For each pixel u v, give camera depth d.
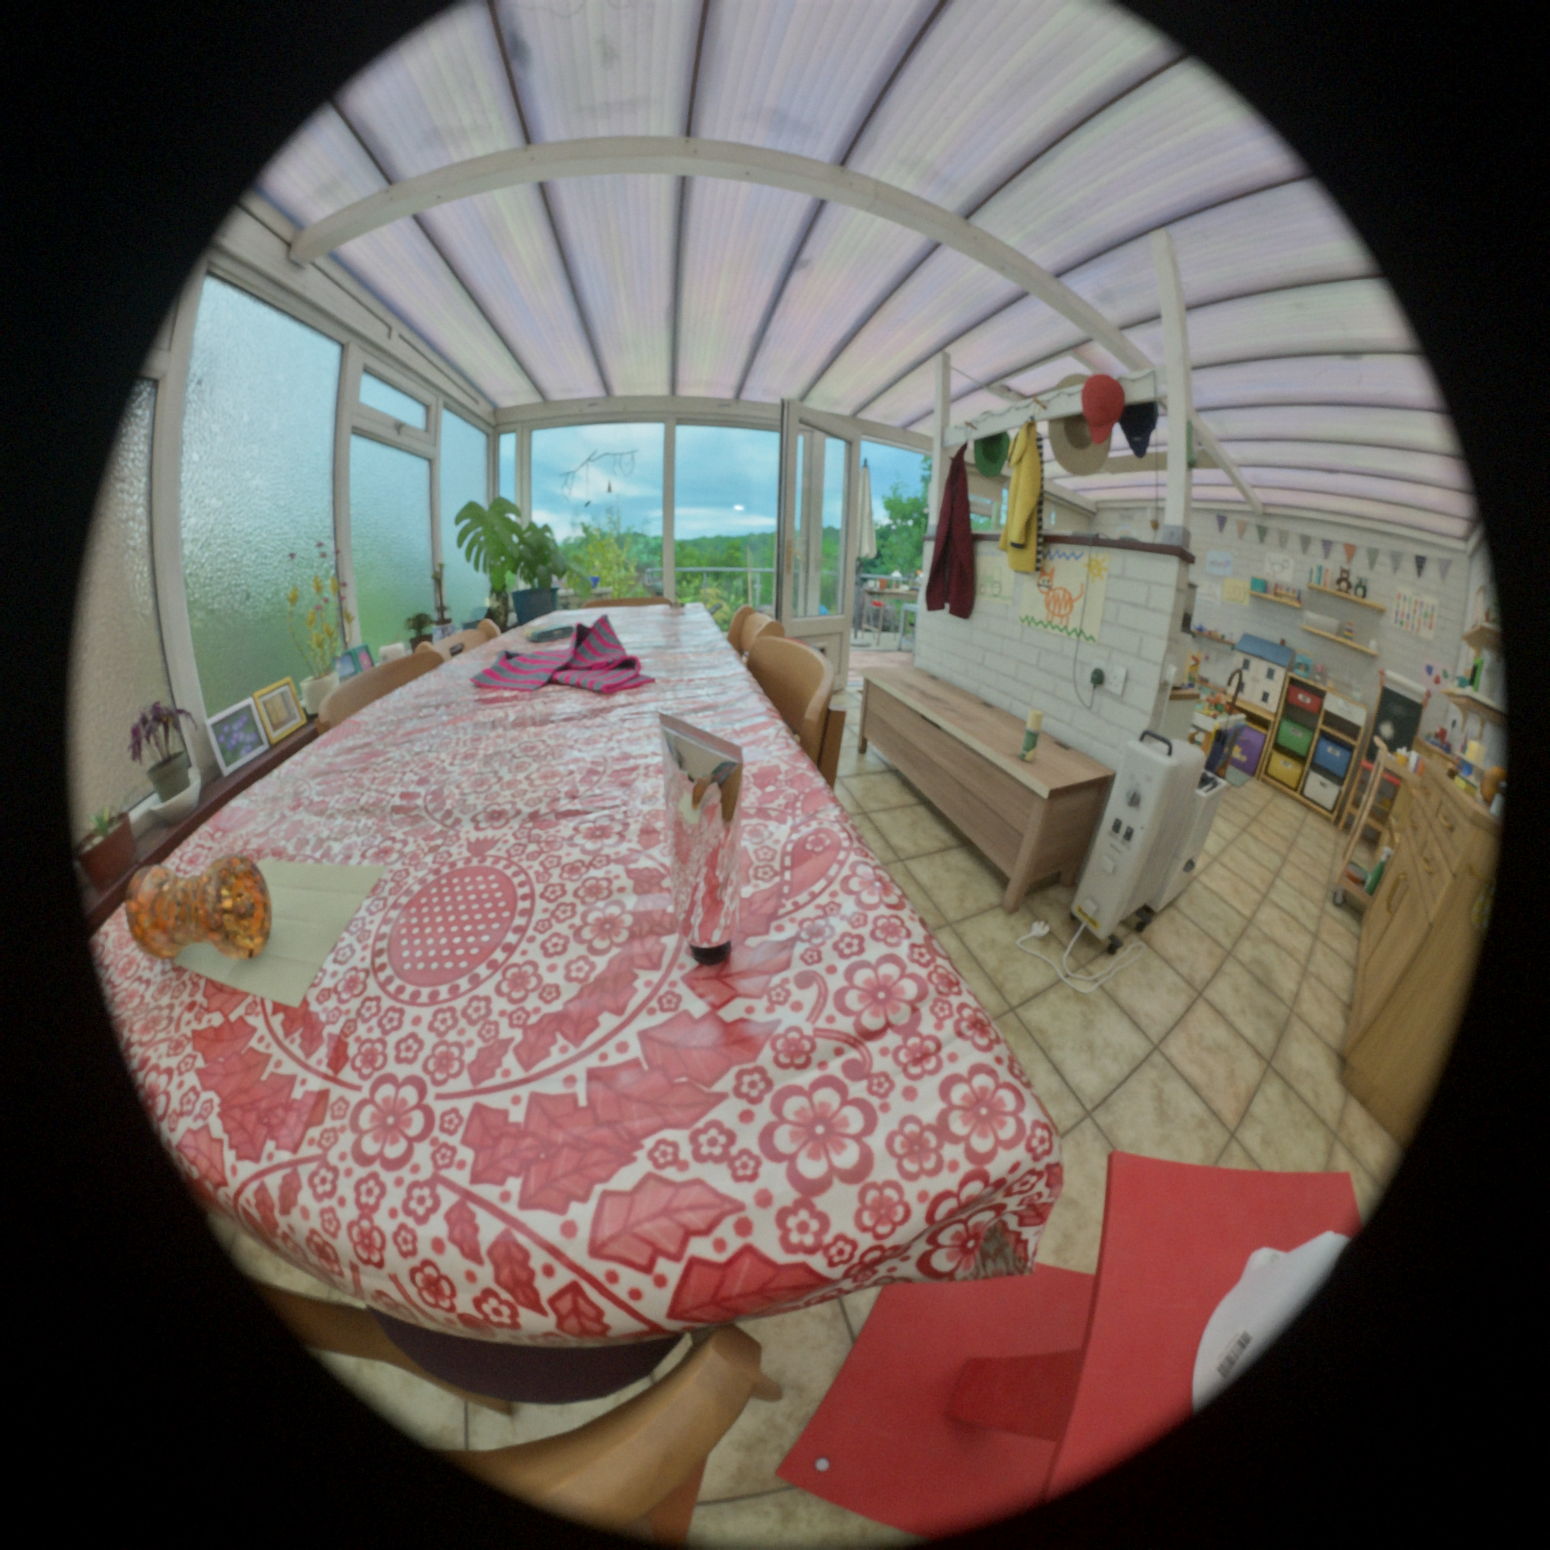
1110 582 1.107
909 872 1.430
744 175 0.684
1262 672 2.031
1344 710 1.250
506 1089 0.115
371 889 0.186
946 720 1.511
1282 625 1.914
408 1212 0.055
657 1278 0.068
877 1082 0.135
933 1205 0.090
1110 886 0.941
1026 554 1.374
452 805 0.290
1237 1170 0.115
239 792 0.459
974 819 1.409
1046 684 1.451
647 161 0.582
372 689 0.599
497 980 0.160
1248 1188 0.096
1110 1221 0.140
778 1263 0.076
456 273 0.827
